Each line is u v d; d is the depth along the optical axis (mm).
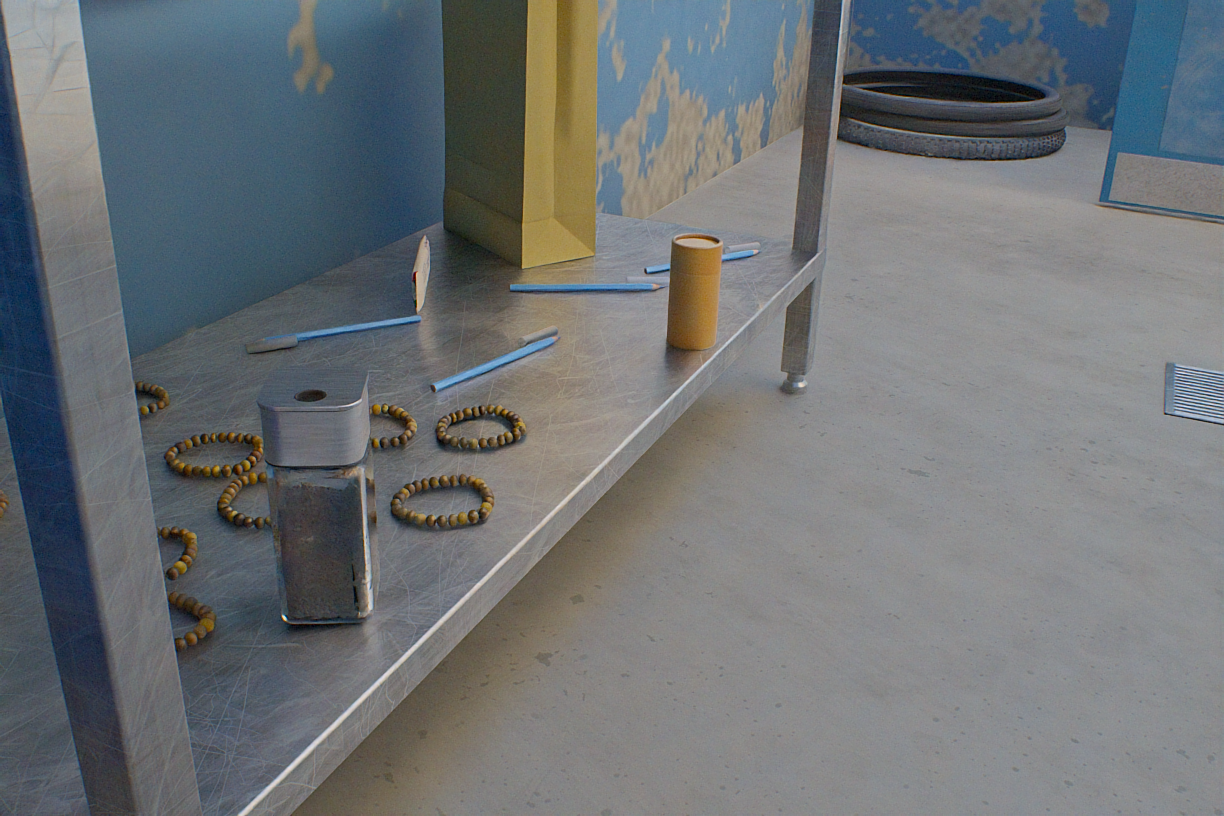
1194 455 1435
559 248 1410
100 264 428
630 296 1305
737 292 1329
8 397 437
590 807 862
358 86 1408
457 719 948
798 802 873
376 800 861
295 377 696
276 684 669
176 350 1123
